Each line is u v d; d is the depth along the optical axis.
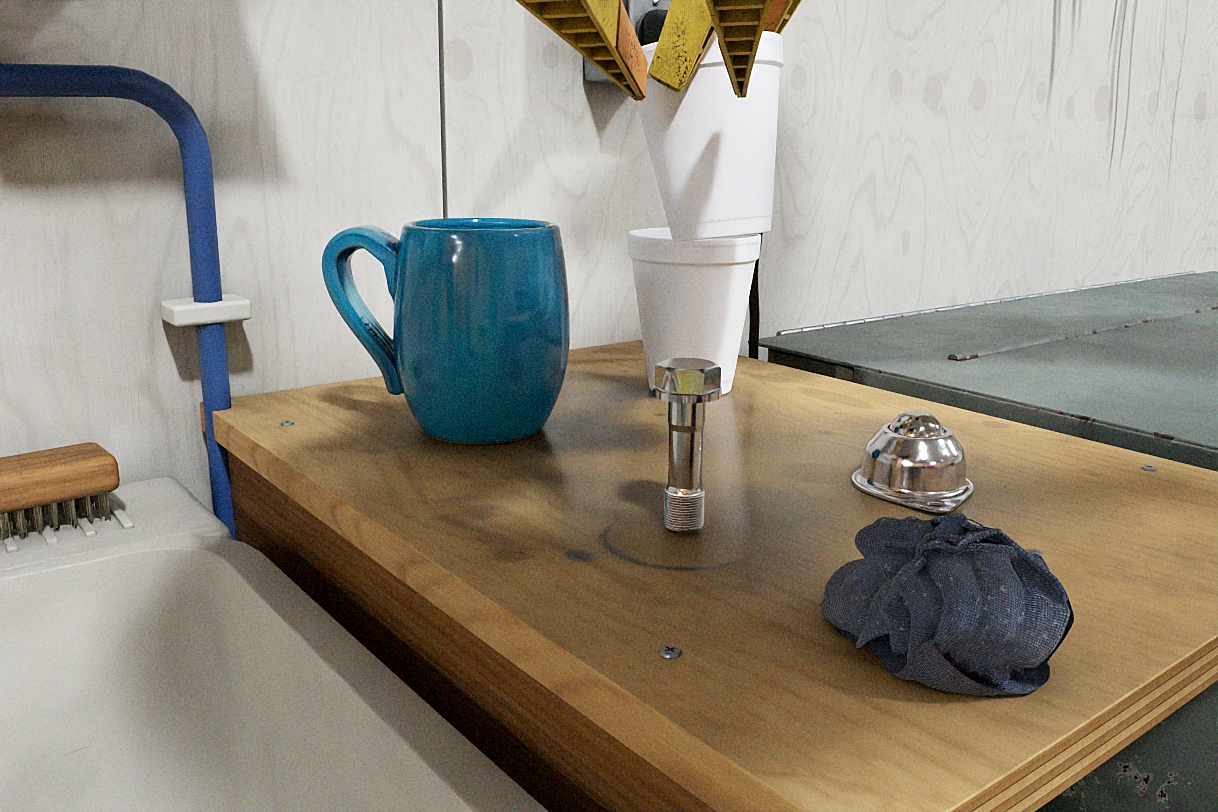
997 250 1.081
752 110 0.500
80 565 0.477
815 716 0.282
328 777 0.399
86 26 0.533
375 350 0.536
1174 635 0.328
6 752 0.467
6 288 0.536
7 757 0.467
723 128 0.498
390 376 0.539
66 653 0.478
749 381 0.670
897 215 0.969
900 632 0.299
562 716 0.337
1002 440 0.544
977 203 1.043
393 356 0.542
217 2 0.571
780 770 0.258
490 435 0.521
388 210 0.660
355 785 0.378
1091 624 0.336
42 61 0.524
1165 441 0.534
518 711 0.360
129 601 0.493
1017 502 0.451
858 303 0.960
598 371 0.694
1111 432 0.557
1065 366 0.696
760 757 0.263
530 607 0.347
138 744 0.504
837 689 0.296
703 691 0.295
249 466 0.546
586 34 0.414
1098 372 0.679
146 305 0.582
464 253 0.491
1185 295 1.034
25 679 0.468
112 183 0.558
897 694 0.294
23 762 0.472
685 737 0.275
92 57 0.538
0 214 0.527
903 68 0.932
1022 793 0.262
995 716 0.282
